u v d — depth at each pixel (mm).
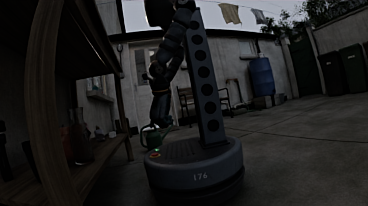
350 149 495
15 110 423
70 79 1141
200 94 626
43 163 165
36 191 193
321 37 2995
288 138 1051
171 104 3460
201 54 634
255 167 755
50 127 189
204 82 630
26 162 402
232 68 3818
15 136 392
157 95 518
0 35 242
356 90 1911
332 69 2424
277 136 1185
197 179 456
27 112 163
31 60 169
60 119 927
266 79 3402
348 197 241
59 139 212
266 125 1706
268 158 819
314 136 895
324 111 1514
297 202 368
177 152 622
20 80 478
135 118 3051
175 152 631
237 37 3995
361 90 1784
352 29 1986
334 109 1427
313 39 3274
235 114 3318
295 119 1597
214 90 631
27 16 281
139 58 4606
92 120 1729
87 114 1582
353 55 1810
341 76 2259
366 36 1646
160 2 599
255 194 512
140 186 755
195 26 639
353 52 1791
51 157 172
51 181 165
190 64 643
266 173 654
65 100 1062
